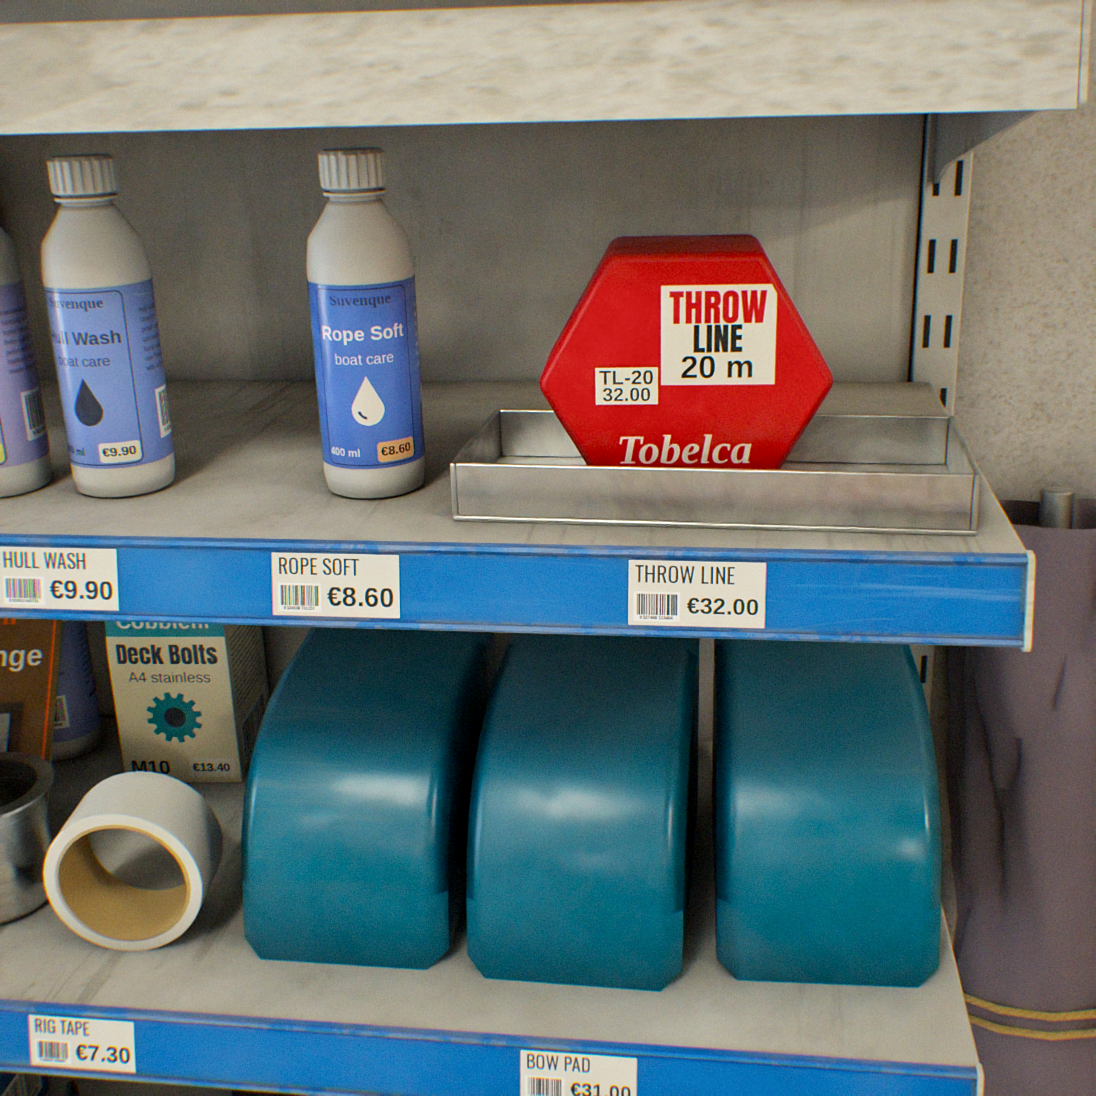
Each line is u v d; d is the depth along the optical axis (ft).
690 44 1.757
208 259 3.178
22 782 2.862
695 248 2.104
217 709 3.193
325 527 2.186
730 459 2.164
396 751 2.582
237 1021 2.430
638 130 2.949
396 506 2.279
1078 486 3.239
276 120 1.846
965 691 3.098
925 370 3.020
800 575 1.998
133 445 2.332
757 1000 2.456
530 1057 2.364
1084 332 3.117
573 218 3.031
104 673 3.601
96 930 2.636
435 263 3.108
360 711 2.651
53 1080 3.670
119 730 3.231
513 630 2.060
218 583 2.126
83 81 1.875
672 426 2.154
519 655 2.773
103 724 3.570
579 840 2.466
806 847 2.452
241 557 2.115
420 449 2.336
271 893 2.565
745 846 2.463
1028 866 3.019
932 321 2.982
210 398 3.065
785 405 2.127
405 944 2.557
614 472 2.120
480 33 1.791
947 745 3.244
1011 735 2.991
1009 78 1.709
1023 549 2.001
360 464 2.282
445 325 3.154
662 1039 2.366
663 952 2.469
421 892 2.523
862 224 2.952
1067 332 3.122
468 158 3.018
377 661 2.776
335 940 2.576
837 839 2.448
